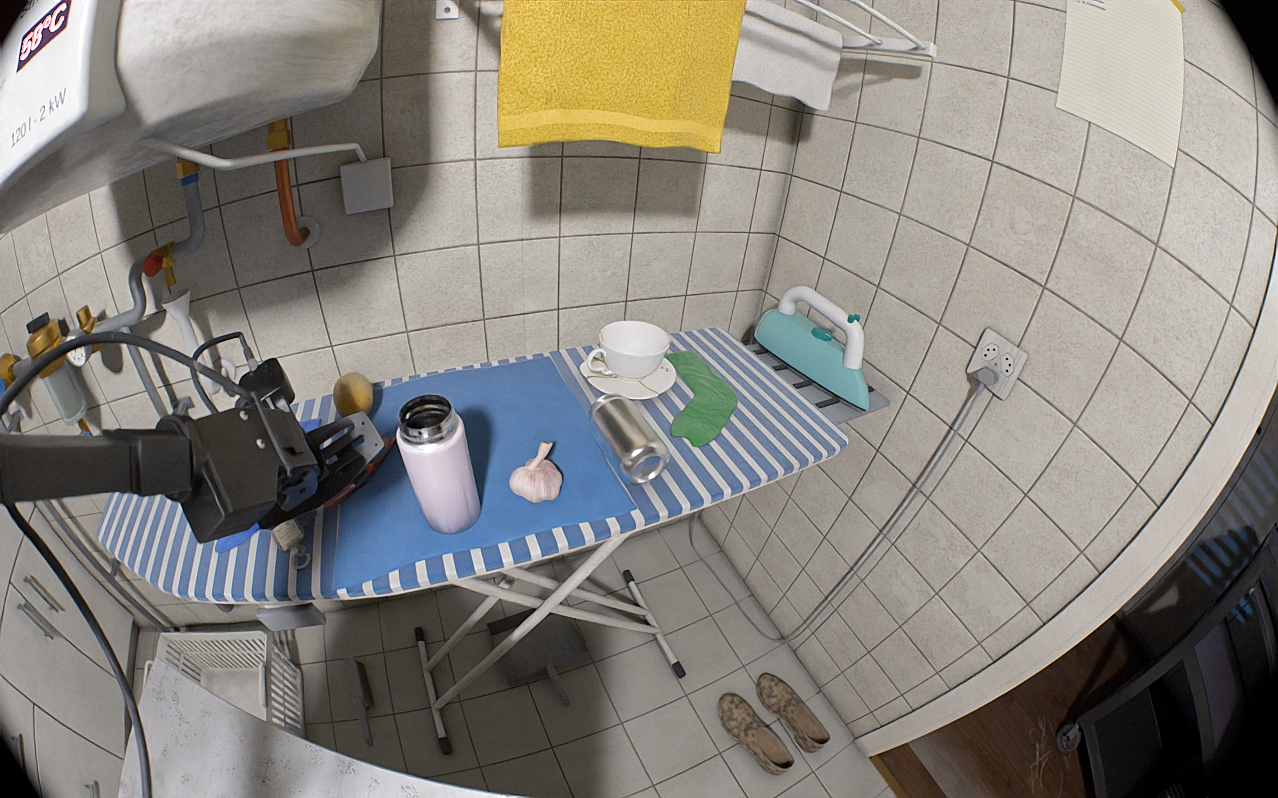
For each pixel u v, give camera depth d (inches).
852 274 30.90
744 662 43.59
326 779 7.53
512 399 24.47
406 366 30.58
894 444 29.89
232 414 7.38
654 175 30.14
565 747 34.49
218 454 6.34
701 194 32.64
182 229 16.95
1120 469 13.16
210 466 6.02
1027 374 19.05
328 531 15.66
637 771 32.84
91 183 5.07
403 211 24.32
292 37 6.63
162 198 15.01
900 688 29.36
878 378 30.52
